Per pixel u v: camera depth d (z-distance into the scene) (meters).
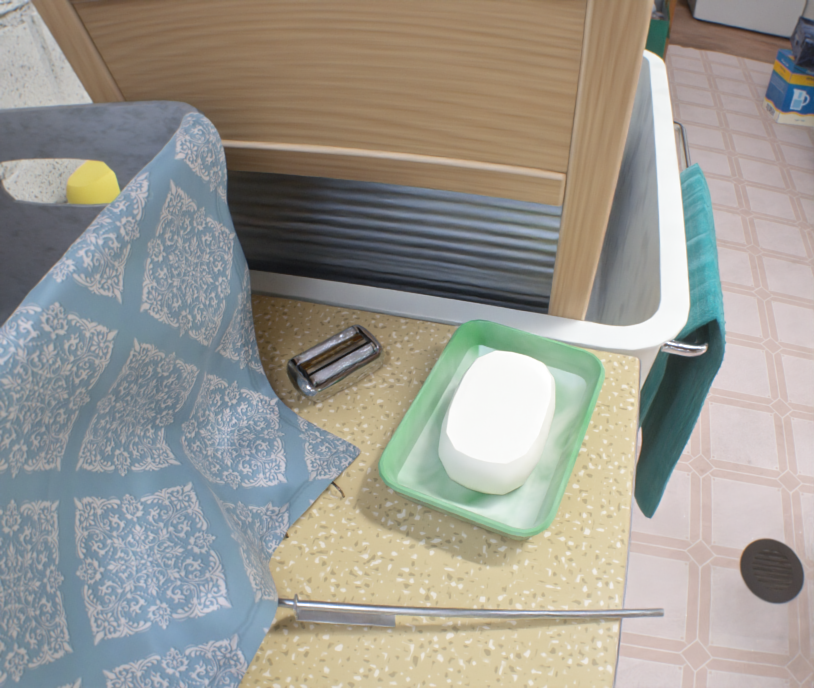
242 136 0.339
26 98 0.476
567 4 0.224
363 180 0.351
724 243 1.890
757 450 1.376
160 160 0.236
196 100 0.318
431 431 0.337
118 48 0.288
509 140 0.302
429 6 0.240
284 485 0.313
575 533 0.304
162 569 0.239
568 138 0.291
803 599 1.133
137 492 0.253
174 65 0.295
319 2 0.247
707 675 1.050
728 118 2.507
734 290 1.742
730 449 1.380
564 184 0.318
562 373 0.360
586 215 0.334
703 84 2.752
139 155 0.300
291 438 0.329
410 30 0.253
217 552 0.246
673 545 1.230
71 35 0.279
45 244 0.358
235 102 0.315
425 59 0.267
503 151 0.310
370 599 0.283
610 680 0.256
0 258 0.376
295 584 0.288
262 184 0.396
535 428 0.307
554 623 0.274
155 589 0.235
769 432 1.409
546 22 0.234
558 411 0.349
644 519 1.272
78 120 0.290
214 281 0.282
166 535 0.248
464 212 0.375
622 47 0.233
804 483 1.313
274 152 0.343
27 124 0.296
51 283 0.187
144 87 0.313
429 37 0.255
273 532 0.301
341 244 0.435
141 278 0.232
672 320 0.430
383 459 0.306
